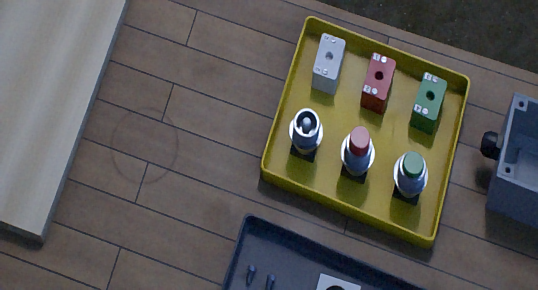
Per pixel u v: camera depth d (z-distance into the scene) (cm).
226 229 102.2
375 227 101.9
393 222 102.4
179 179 104.4
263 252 100.9
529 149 105.5
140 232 101.9
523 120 104.7
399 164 99.7
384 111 107.6
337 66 106.6
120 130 106.6
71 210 102.8
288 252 100.9
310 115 102.5
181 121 107.1
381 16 222.1
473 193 104.2
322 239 101.9
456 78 107.9
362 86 108.8
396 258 101.2
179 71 109.6
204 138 106.3
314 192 101.6
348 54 110.4
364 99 106.4
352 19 112.7
